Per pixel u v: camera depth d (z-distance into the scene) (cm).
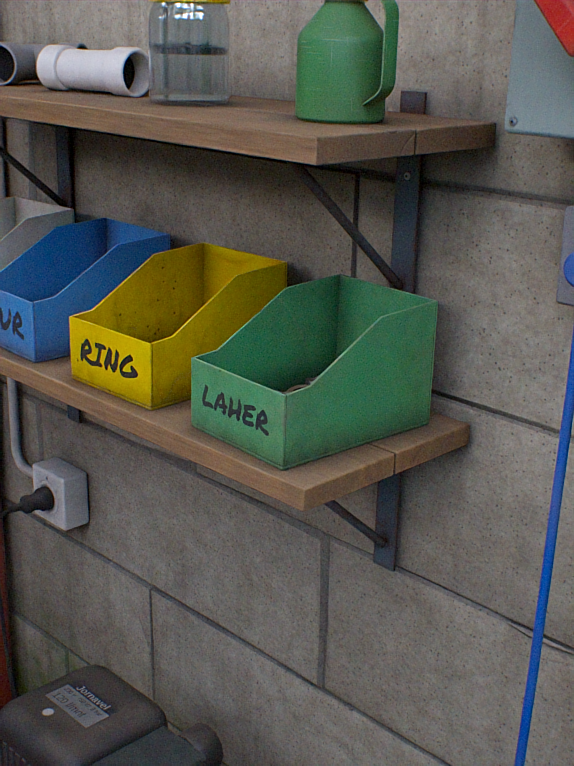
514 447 104.1
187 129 91.0
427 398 104.3
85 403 111.6
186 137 91.3
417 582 117.4
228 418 98.2
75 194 148.0
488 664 112.5
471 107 99.3
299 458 94.7
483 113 98.5
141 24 130.2
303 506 90.8
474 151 100.1
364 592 123.6
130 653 163.2
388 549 118.1
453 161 102.0
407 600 119.0
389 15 86.0
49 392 116.3
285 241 120.6
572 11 75.9
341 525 123.9
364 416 98.9
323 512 125.6
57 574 174.3
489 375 104.5
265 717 142.3
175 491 146.0
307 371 111.3
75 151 145.8
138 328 120.2
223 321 110.9
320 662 132.1
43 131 150.2
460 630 114.3
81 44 126.0
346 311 111.0
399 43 103.5
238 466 95.8
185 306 124.4
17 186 157.8
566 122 82.8
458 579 112.9
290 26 113.0
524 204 97.7
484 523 108.8
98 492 160.1
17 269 130.5
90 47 138.4
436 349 108.5
